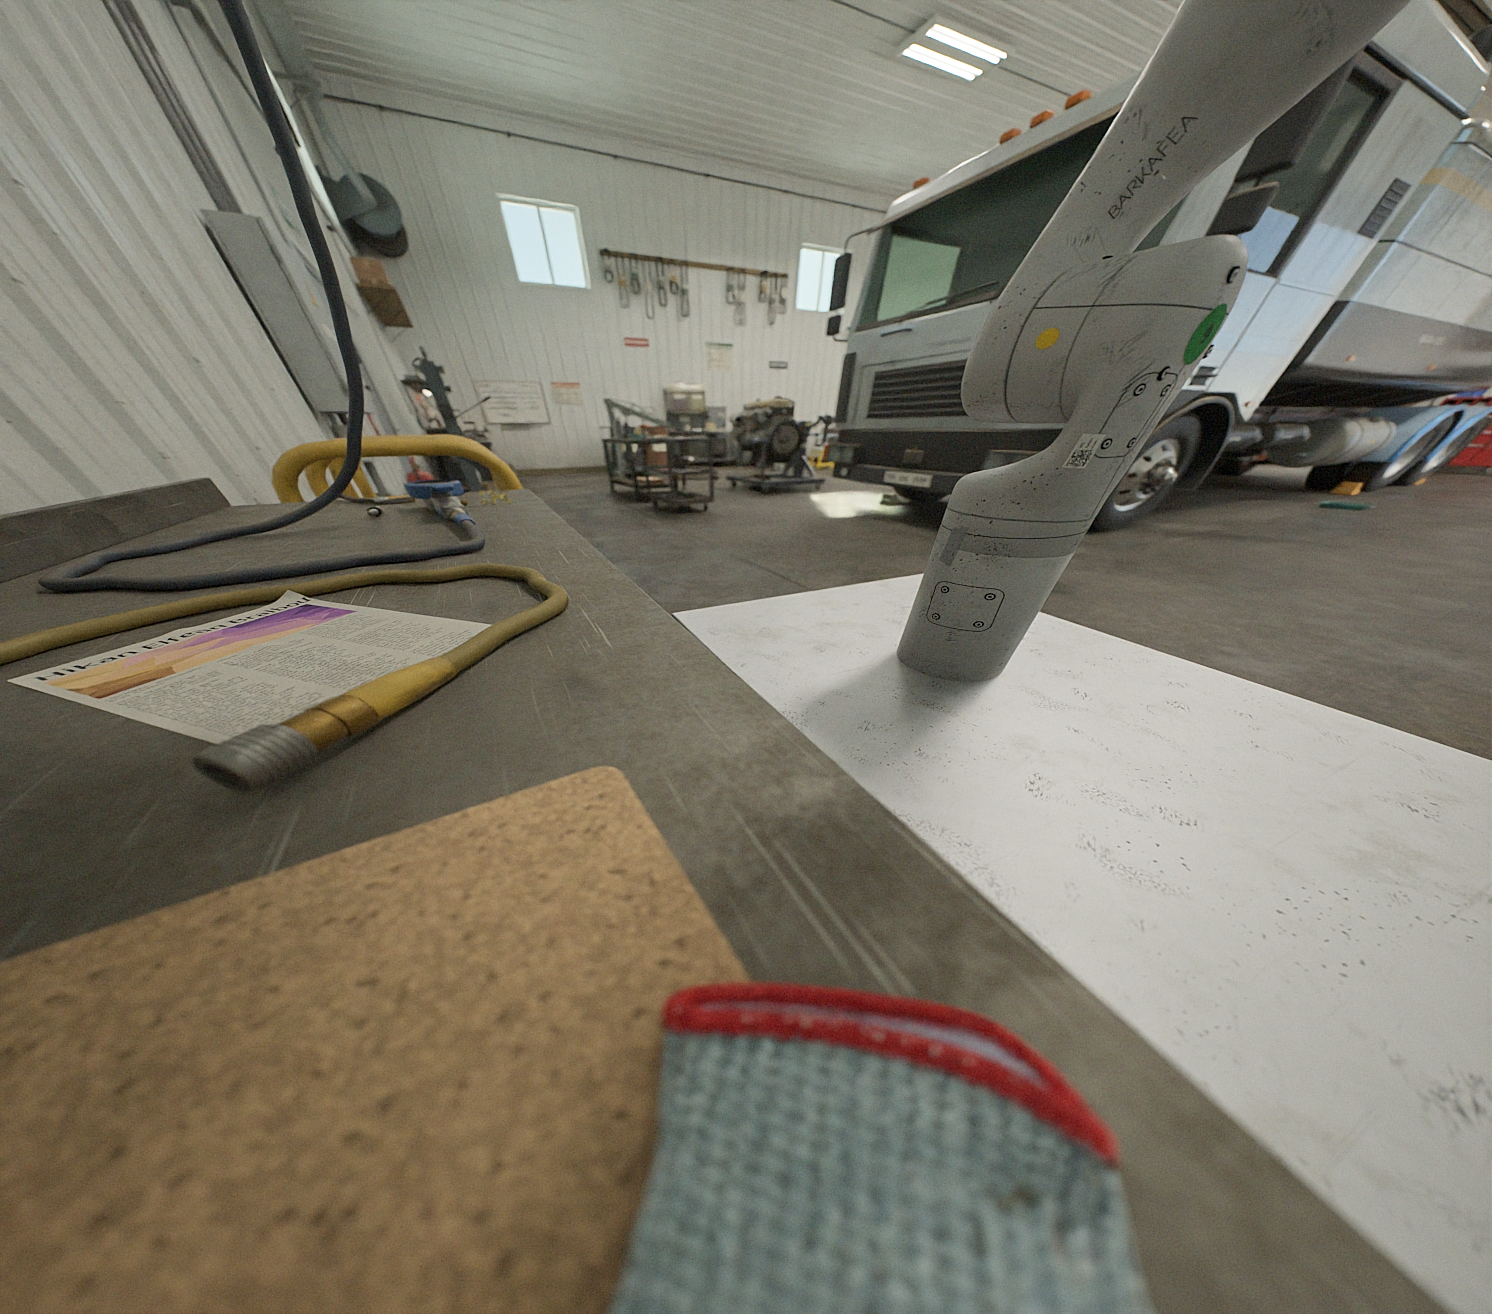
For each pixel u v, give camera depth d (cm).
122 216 91.2
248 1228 7.2
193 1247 7.0
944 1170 6.8
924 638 37.1
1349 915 19.6
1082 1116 7.1
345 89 536.7
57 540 45.5
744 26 471.1
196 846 14.2
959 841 23.2
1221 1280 6.8
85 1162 7.9
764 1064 8.0
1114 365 21.4
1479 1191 12.6
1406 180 246.1
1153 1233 7.2
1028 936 11.5
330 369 156.9
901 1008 9.5
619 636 28.0
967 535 30.6
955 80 549.4
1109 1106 8.6
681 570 288.2
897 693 36.0
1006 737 30.9
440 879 12.7
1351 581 255.8
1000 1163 6.9
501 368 761.4
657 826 14.7
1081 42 494.8
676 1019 8.8
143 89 125.1
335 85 532.6
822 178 764.9
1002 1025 9.7
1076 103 237.8
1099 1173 6.8
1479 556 299.3
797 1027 8.5
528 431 834.8
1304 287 267.5
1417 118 222.4
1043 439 289.2
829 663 40.7
